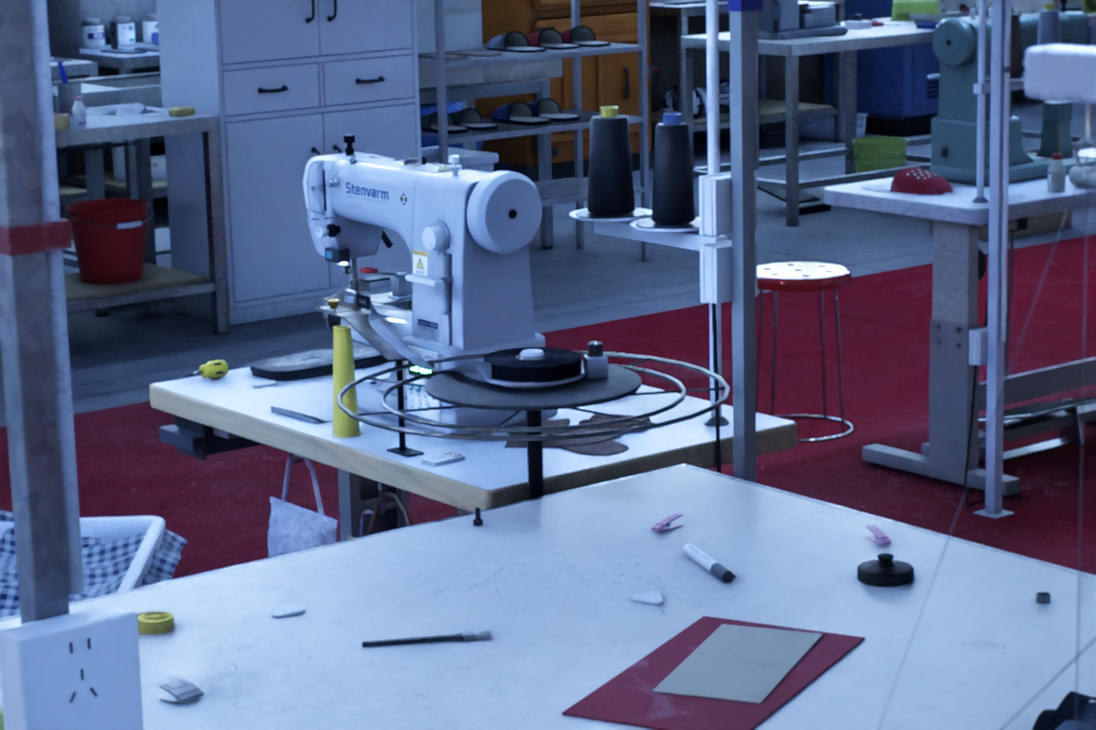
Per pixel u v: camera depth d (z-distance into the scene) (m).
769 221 10.856
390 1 9.015
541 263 9.933
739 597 2.987
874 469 6.614
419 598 3.014
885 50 13.704
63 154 11.338
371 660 2.791
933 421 6.444
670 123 3.788
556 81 12.152
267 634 2.891
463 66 9.222
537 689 2.683
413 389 3.814
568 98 12.195
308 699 2.669
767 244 10.255
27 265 1.572
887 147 11.273
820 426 7.104
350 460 3.730
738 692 2.643
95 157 8.920
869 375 7.750
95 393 7.771
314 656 2.809
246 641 2.868
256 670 2.767
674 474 3.567
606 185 3.905
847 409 7.304
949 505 6.245
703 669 2.718
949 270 6.327
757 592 3.005
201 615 2.969
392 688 2.697
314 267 8.983
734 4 3.530
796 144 10.638
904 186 6.289
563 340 8.402
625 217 3.899
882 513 6.188
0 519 4.807
